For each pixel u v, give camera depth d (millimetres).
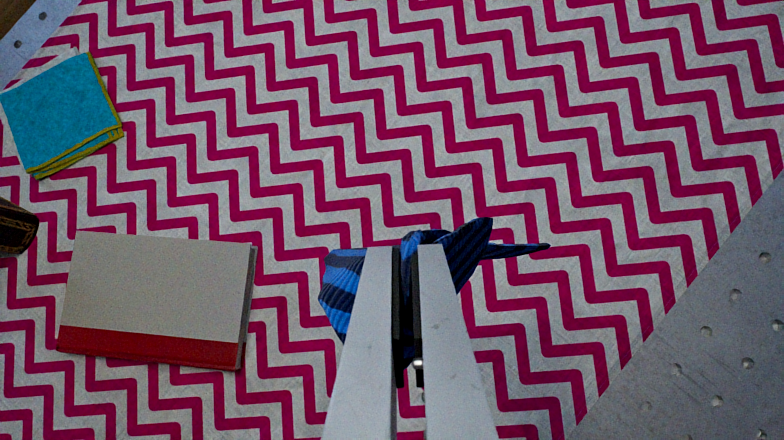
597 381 587
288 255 652
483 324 611
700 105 619
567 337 598
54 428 655
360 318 133
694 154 611
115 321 639
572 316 601
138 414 645
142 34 725
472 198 635
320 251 648
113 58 725
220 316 624
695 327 584
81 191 700
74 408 656
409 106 662
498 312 611
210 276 633
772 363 569
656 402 577
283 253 653
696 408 572
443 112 656
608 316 596
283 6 705
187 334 626
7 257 698
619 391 583
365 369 122
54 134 701
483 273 620
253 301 649
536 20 659
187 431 634
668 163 613
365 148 661
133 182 693
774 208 593
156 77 712
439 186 642
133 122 706
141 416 644
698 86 623
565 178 625
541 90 645
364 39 684
